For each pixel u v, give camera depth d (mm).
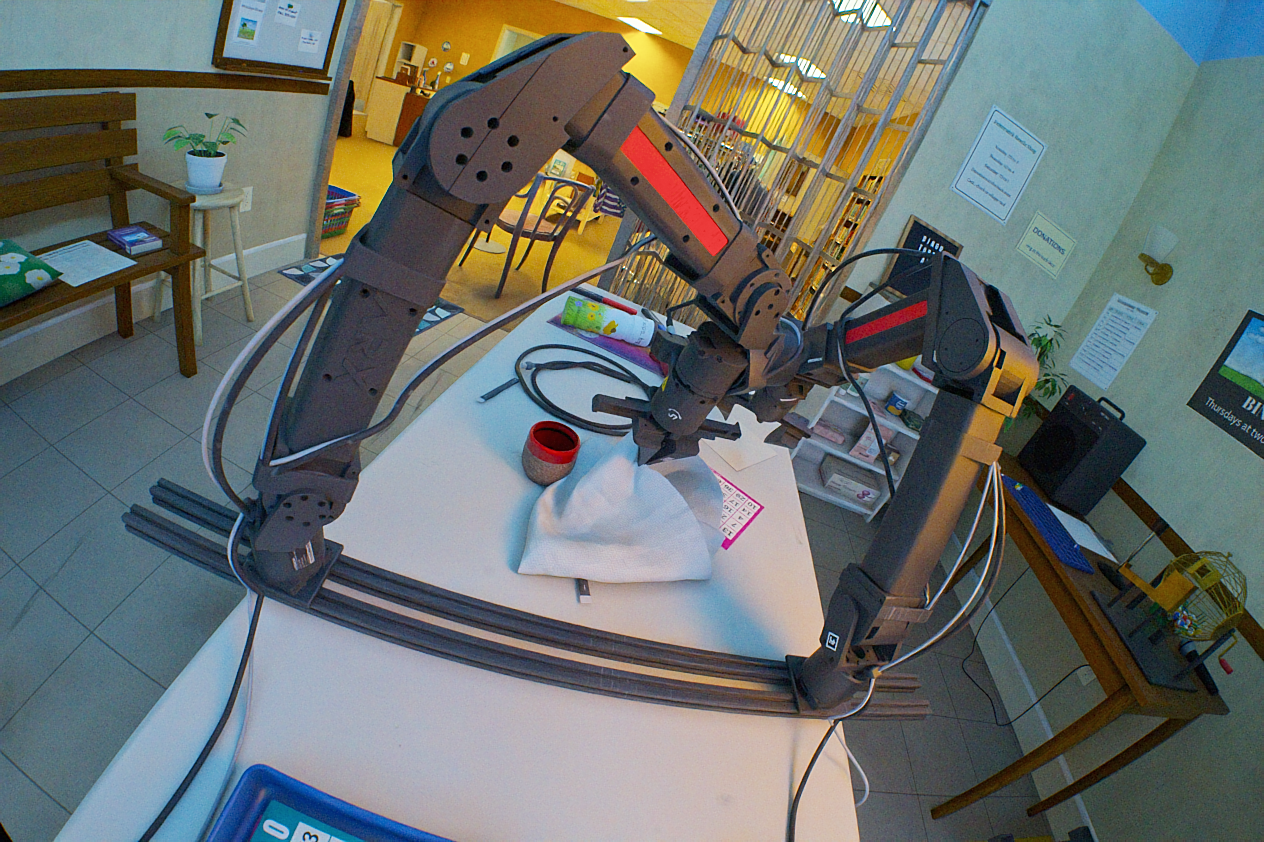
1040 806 1087
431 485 510
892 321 479
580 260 4074
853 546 2111
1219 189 1259
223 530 331
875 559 417
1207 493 1107
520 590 451
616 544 509
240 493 1050
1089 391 1770
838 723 453
